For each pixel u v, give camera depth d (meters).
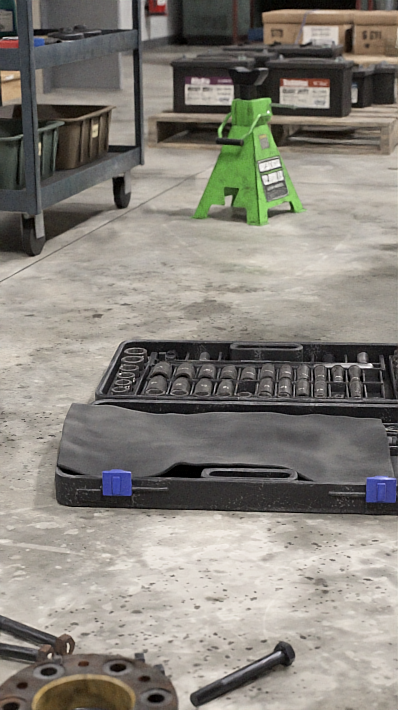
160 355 2.469
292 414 2.183
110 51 3.784
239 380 2.354
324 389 2.290
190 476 1.988
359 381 2.326
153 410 2.204
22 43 3.236
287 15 6.869
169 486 1.872
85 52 3.600
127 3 10.391
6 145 3.386
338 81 5.211
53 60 3.393
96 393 2.244
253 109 3.868
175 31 11.618
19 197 3.366
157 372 2.371
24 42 3.234
